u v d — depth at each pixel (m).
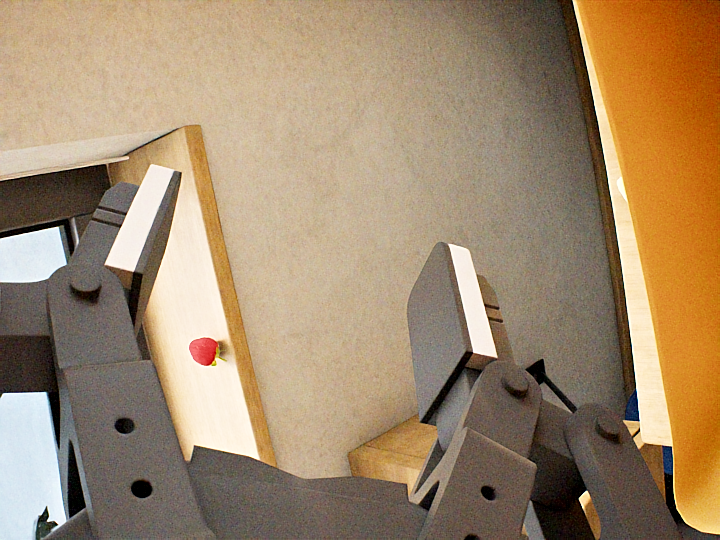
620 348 1.320
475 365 0.120
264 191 0.739
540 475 0.114
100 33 0.611
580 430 0.110
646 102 0.164
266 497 0.081
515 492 0.087
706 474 0.166
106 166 0.813
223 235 0.699
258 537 0.076
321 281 0.788
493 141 1.045
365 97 0.855
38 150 0.590
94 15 0.607
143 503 0.068
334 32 0.824
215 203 0.672
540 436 0.112
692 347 0.165
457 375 0.122
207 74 0.694
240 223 0.715
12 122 0.551
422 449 0.762
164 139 0.686
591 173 1.272
